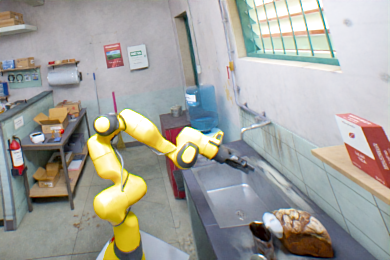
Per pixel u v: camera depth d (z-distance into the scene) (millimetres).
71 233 1742
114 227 779
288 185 974
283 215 753
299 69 893
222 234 800
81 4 3974
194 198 1018
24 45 3907
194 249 1456
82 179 2624
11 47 3916
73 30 3900
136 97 3625
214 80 2104
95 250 1560
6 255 1631
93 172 2783
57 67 3801
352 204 717
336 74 703
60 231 1777
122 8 3914
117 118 990
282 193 934
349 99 668
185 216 1745
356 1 605
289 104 976
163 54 3727
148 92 3627
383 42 555
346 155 571
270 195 1000
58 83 3516
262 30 1439
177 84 3618
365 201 674
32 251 1627
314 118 822
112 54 3783
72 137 3471
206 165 1293
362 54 610
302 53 1016
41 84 3743
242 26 1580
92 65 3771
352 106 662
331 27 703
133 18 3871
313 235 702
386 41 549
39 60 3842
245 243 757
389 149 476
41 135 2288
